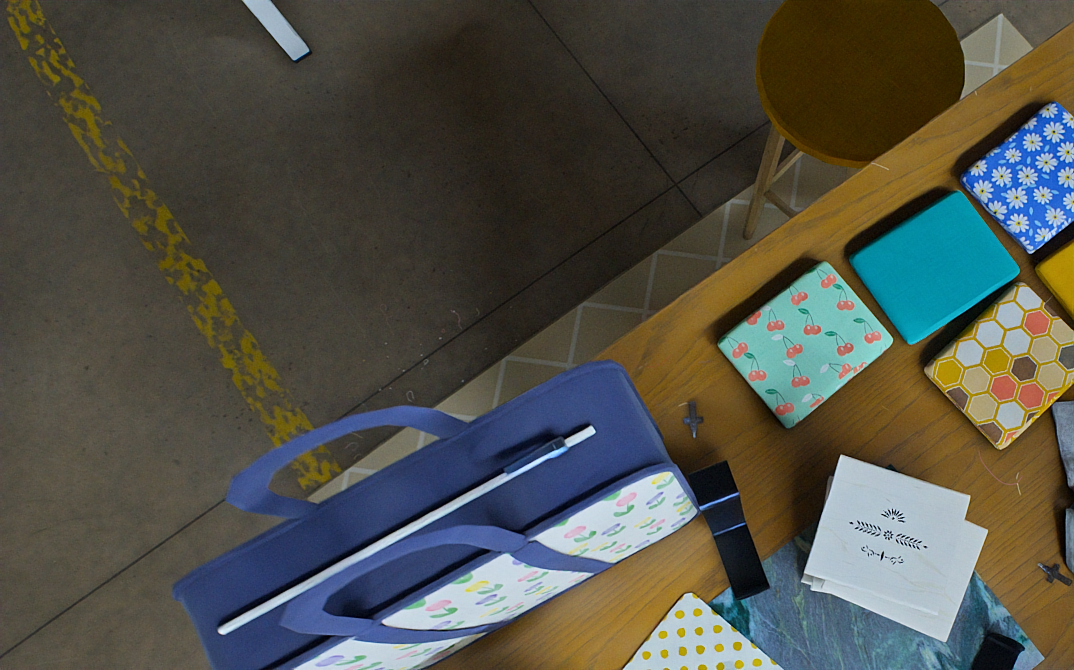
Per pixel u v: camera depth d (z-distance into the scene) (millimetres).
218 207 1496
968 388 645
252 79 1543
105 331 1452
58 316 1456
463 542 344
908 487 554
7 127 1522
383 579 389
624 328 1457
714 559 633
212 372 1440
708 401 655
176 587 387
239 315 1460
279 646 382
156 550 1384
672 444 648
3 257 1475
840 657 620
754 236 1490
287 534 391
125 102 1532
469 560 390
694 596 626
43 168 1507
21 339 1448
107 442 1416
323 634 360
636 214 1501
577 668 617
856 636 623
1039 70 711
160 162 1511
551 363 1444
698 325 666
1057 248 681
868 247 666
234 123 1526
